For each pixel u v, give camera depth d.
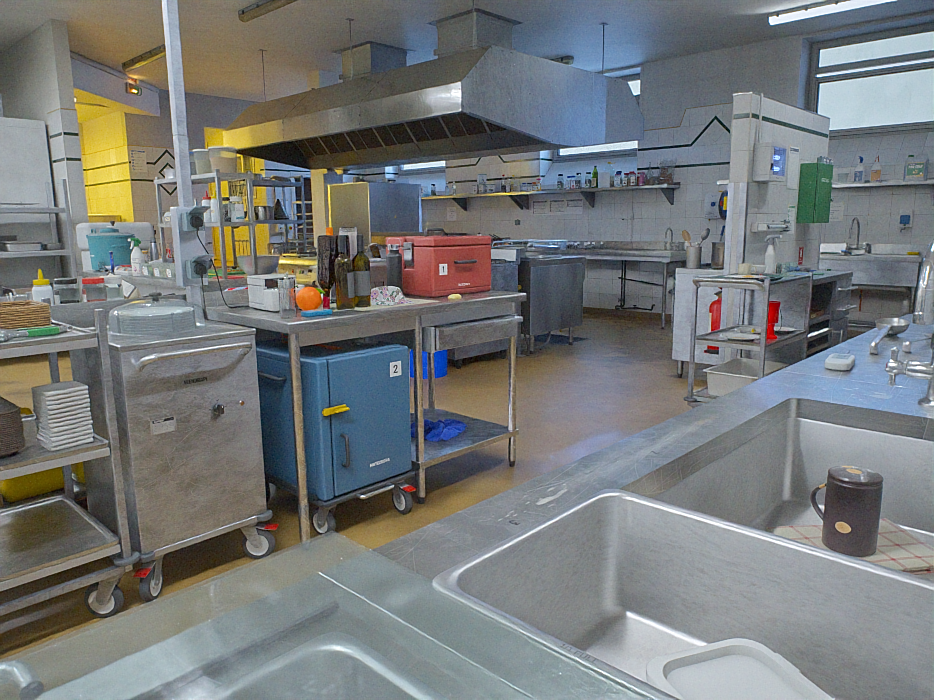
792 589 0.713
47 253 6.384
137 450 2.181
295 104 6.910
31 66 6.916
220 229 4.373
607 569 0.851
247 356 2.423
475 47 6.374
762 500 1.275
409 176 12.038
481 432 3.456
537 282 6.468
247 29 6.801
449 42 6.587
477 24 6.341
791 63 7.288
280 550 2.647
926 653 0.633
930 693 0.633
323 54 7.835
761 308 4.469
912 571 1.066
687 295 5.341
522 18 6.546
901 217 6.689
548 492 0.867
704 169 8.095
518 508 0.820
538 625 0.758
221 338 2.342
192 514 2.342
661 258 7.901
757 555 0.737
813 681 0.705
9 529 2.253
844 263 6.549
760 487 1.259
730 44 7.577
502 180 9.869
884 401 1.283
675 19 6.624
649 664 0.624
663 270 7.901
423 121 6.643
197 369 2.295
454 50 6.543
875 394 1.336
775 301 3.997
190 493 2.328
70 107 6.555
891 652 0.653
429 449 3.203
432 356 3.844
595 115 6.397
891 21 6.615
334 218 8.813
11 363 6.406
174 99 2.678
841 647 0.684
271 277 2.766
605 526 0.845
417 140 6.912
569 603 0.800
